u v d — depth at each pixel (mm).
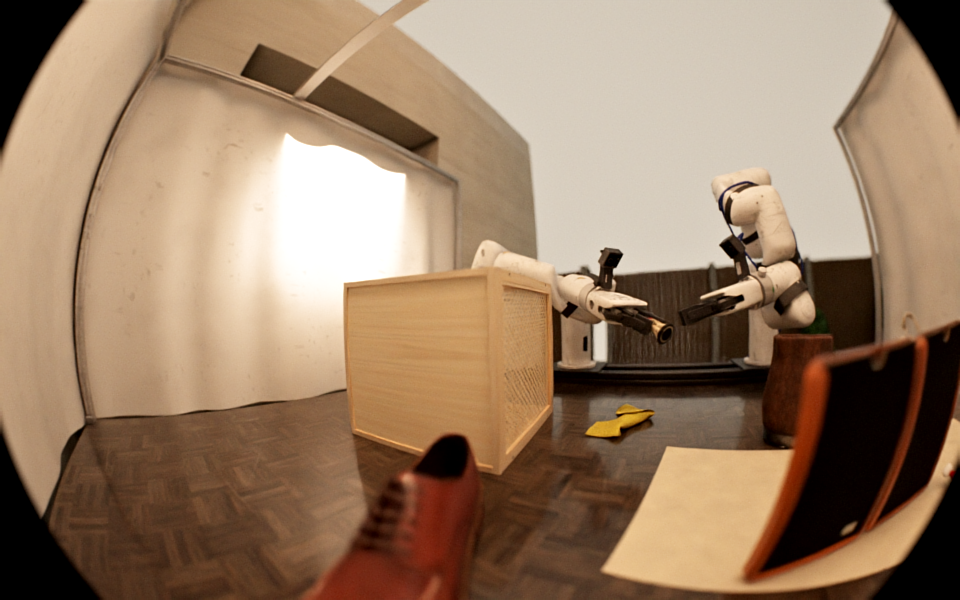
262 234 626
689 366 769
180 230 428
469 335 390
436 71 1290
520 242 1971
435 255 1218
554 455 403
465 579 153
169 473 191
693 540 159
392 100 1040
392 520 157
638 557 161
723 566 110
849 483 64
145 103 271
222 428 386
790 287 388
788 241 397
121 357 289
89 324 221
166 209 387
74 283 199
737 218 483
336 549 178
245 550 134
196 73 366
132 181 303
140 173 318
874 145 280
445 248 1264
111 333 274
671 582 118
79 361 177
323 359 760
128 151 274
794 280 386
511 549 200
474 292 390
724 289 420
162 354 373
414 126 1192
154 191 356
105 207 249
